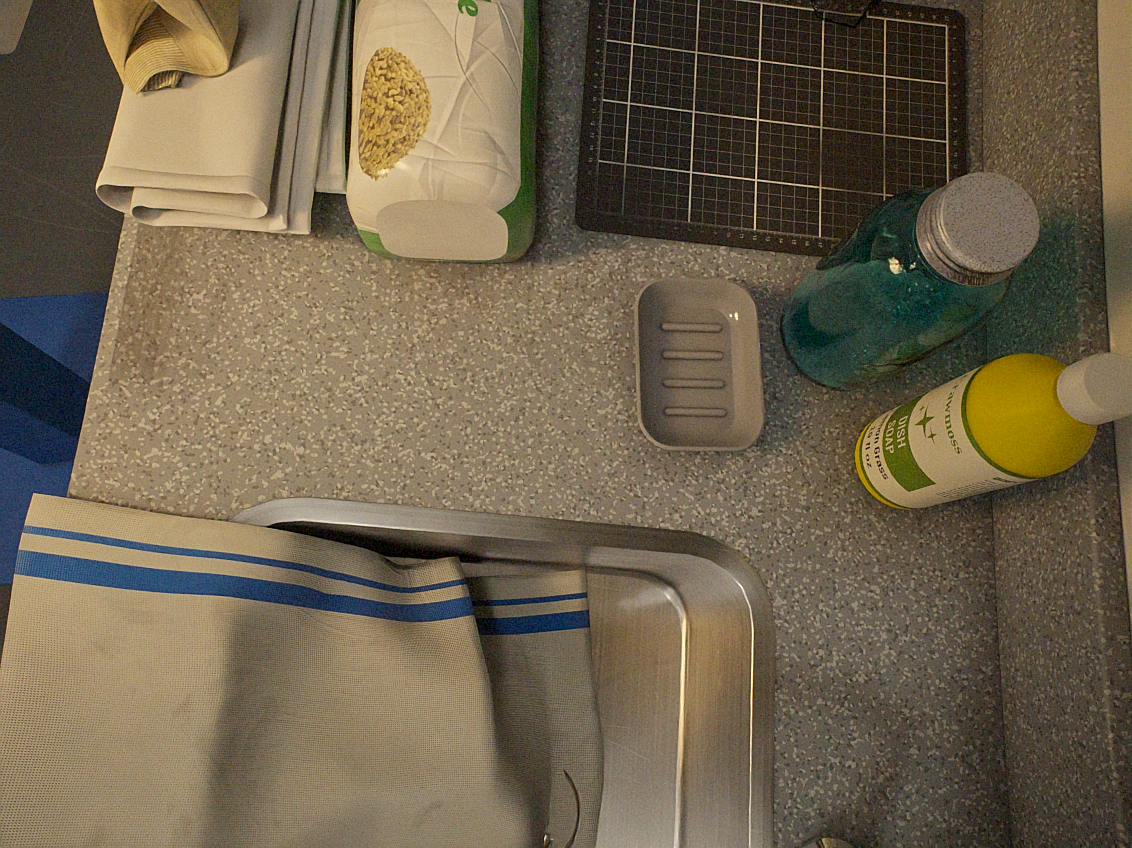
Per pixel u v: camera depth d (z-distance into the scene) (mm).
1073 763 554
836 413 658
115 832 540
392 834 624
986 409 500
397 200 544
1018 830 599
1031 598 603
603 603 772
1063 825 559
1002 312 668
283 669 600
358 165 541
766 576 625
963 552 647
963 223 483
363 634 632
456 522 605
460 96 538
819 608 625
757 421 627
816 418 655
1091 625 548
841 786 601
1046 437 484
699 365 647
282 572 596
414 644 647
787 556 630
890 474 604
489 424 624
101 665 557
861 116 712
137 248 620
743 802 602
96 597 560
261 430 604
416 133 531
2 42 459
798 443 649
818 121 707
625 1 708
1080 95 622
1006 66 703
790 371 661
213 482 593
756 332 639
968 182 489
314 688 610
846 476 648
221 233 630
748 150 693
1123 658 539
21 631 555
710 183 683
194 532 577
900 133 713
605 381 641
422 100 536
